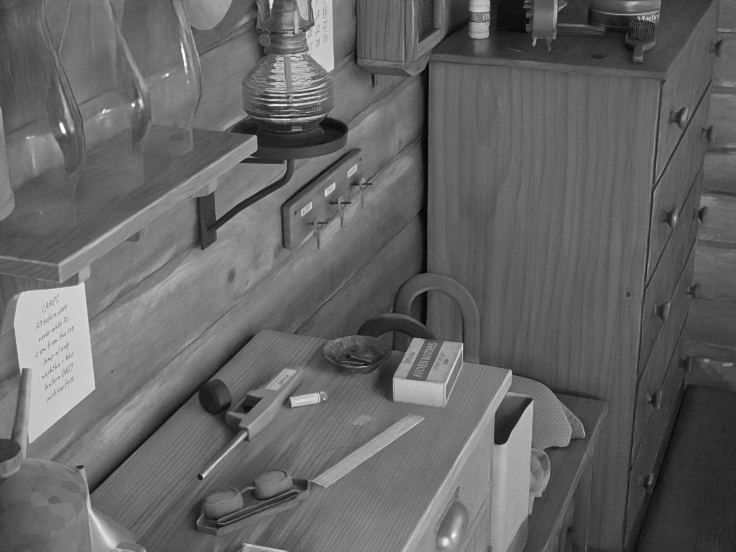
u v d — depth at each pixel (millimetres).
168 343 1656
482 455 1754
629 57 2372
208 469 1511
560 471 2303
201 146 1422
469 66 2421
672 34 2538
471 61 2398
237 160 1420
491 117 2443
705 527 2932
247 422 1595
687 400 3474
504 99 2420
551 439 2385
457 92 2449
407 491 1490
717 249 3407
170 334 1656
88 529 1194
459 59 2405
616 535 2693
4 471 1140
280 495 1470
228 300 1807
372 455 1563
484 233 2540
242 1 1720
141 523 1436
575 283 2510
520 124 2428
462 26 2689
